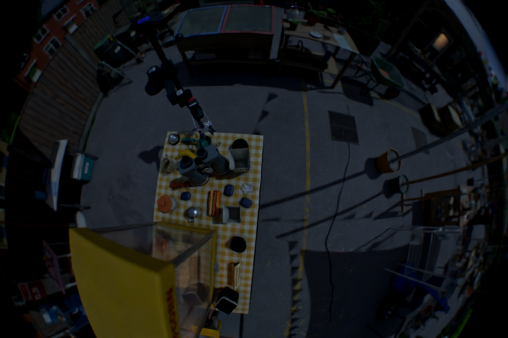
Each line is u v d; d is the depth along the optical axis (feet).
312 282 4.708
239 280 2.589
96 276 0.699
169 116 5.979
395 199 5.307
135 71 6.727
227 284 2.599
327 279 4.713
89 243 0.765
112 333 0.547
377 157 5.598
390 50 5.488
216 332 1.728
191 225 2.831
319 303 4.487
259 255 4.953
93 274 0.699
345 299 4.461
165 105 6.102
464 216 2.449
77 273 0.671
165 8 7.407
